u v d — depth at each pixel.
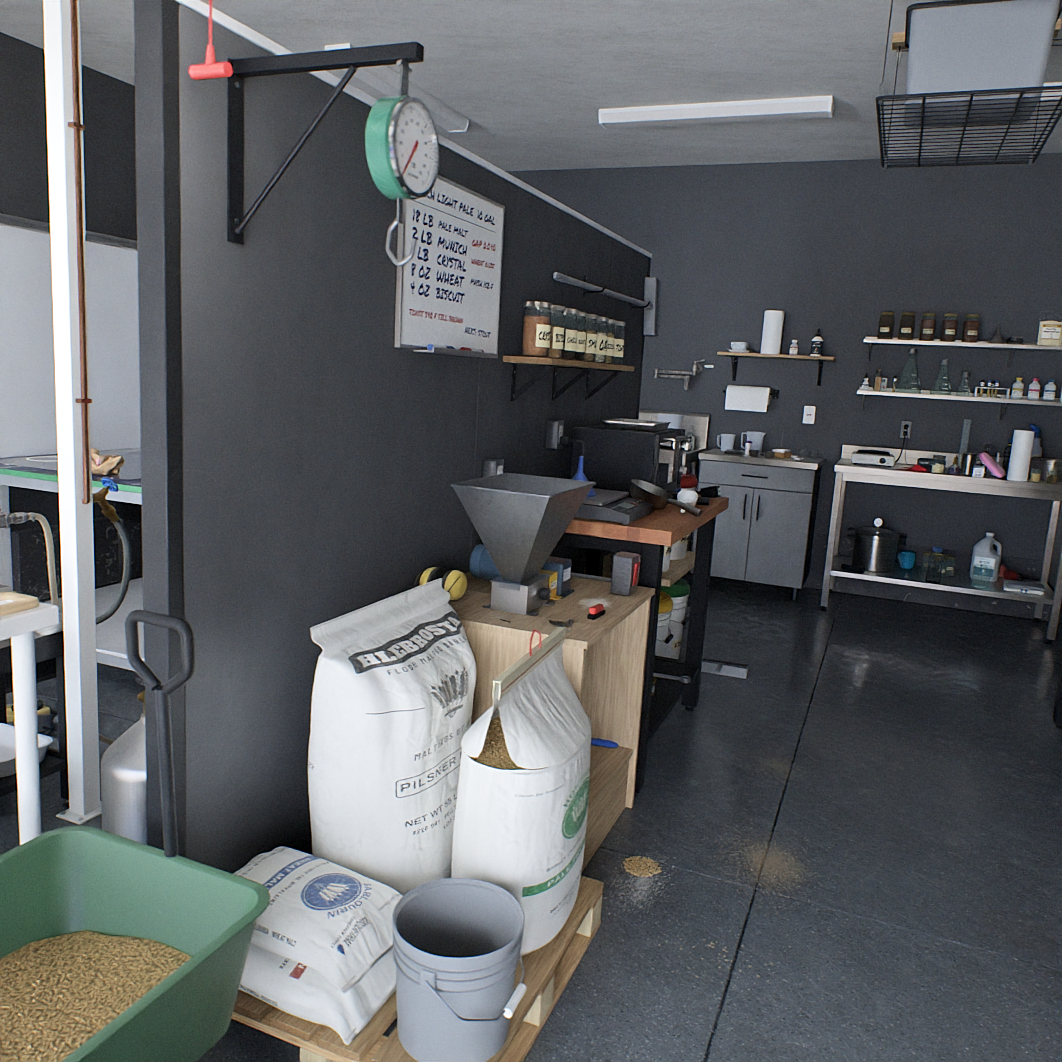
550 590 2.469
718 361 6.083
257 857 1.826
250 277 1.716
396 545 2.355
